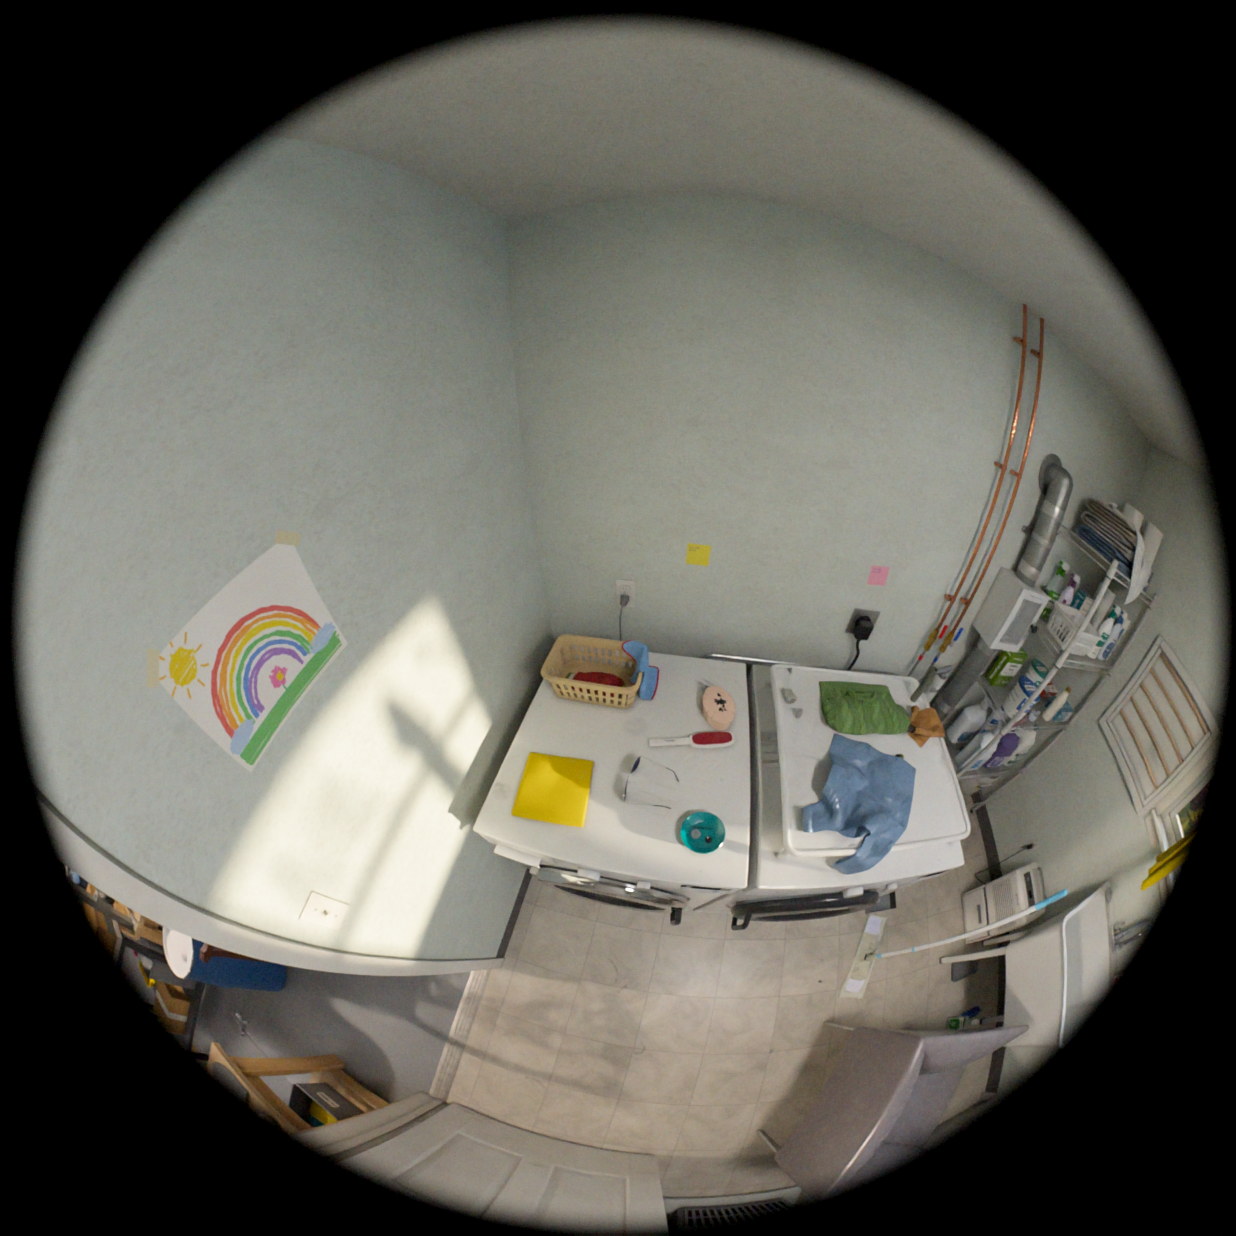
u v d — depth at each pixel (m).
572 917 1.206
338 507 0.406
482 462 0.780
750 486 0.900
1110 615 0.366
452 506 0.703
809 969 0.876
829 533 0.919
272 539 0.298
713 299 0.590
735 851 0.667
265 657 0.305
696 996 0.872
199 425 0.136
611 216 0.461
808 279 0.482
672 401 0.798
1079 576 0.564
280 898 0.240
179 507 0.144
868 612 1.038
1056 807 0.588
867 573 0.959
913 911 0.932
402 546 0.573
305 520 0.349
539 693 1.077
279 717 0.325
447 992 0.813
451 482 0.681
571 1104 0.408
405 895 0.552
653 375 0.761
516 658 1.137
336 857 0.389
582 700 1.034
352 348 0.319
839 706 0.840
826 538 0.932
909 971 0.671
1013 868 0.711
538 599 1.264
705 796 0.790
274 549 0.304
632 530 1.075
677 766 0.865
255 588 0.282
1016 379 0.367
